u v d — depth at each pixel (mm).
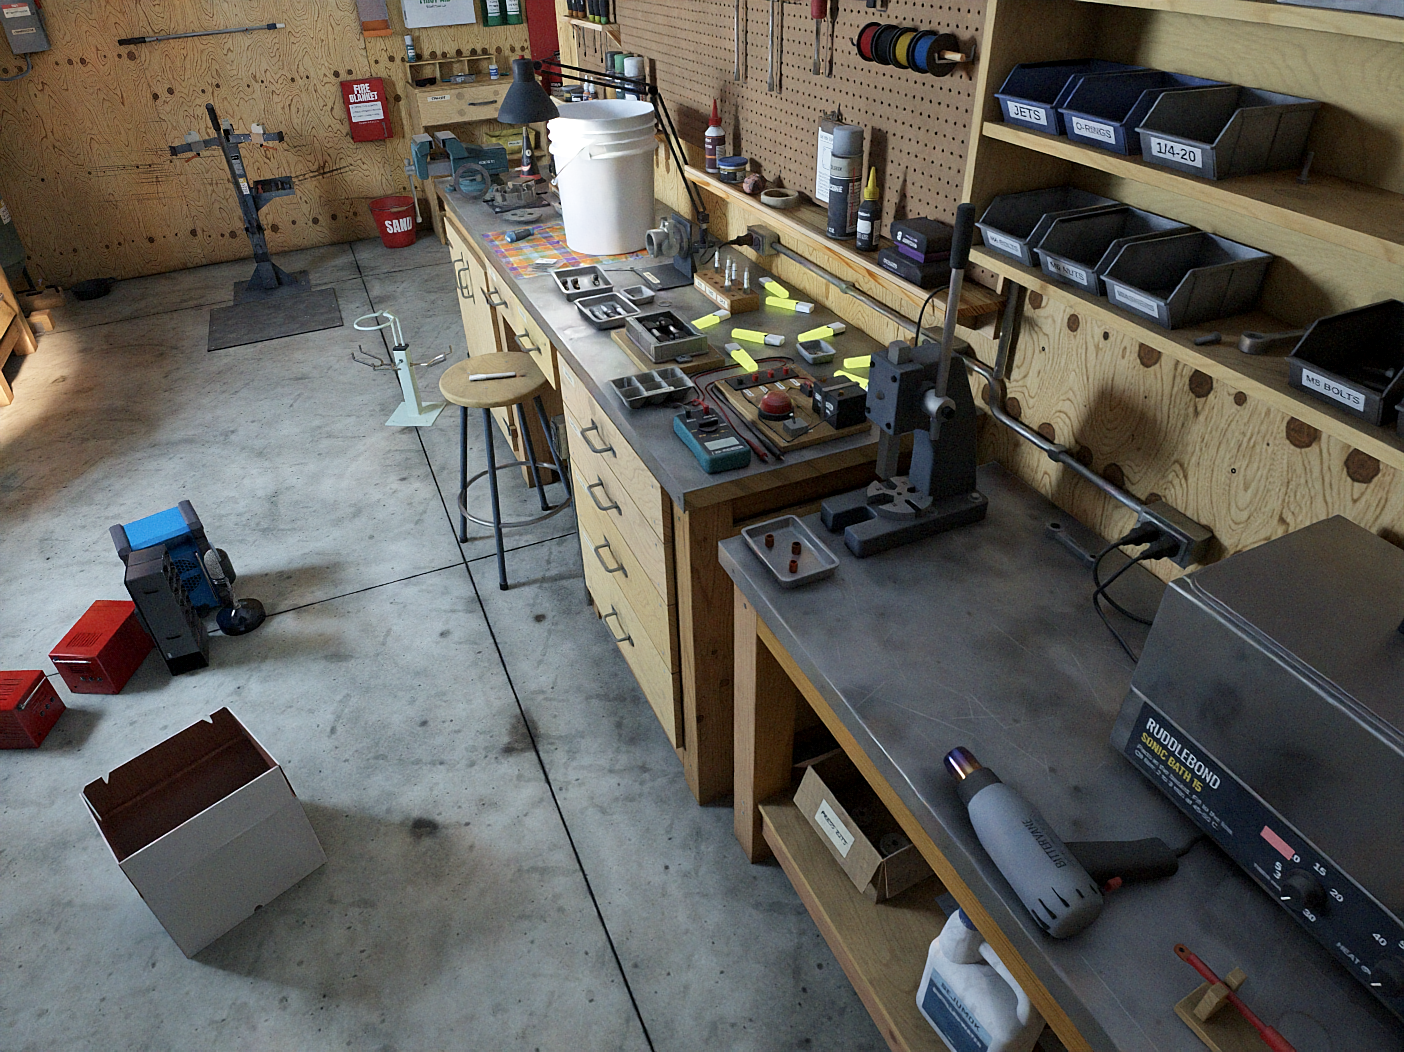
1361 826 787
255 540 2910
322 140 5200
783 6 1892
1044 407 1523
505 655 2438
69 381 3990
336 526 2967
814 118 1901
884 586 1376
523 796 2047
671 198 2831
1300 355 899
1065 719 1144
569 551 2825
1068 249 1208
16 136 4538
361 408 3674
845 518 1490
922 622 1306
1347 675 804
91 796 1697
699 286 2205
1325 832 825
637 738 2186
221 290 4926
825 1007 1633
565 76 2117
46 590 2710
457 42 5223
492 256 2520
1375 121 906
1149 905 924
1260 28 992
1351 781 787
